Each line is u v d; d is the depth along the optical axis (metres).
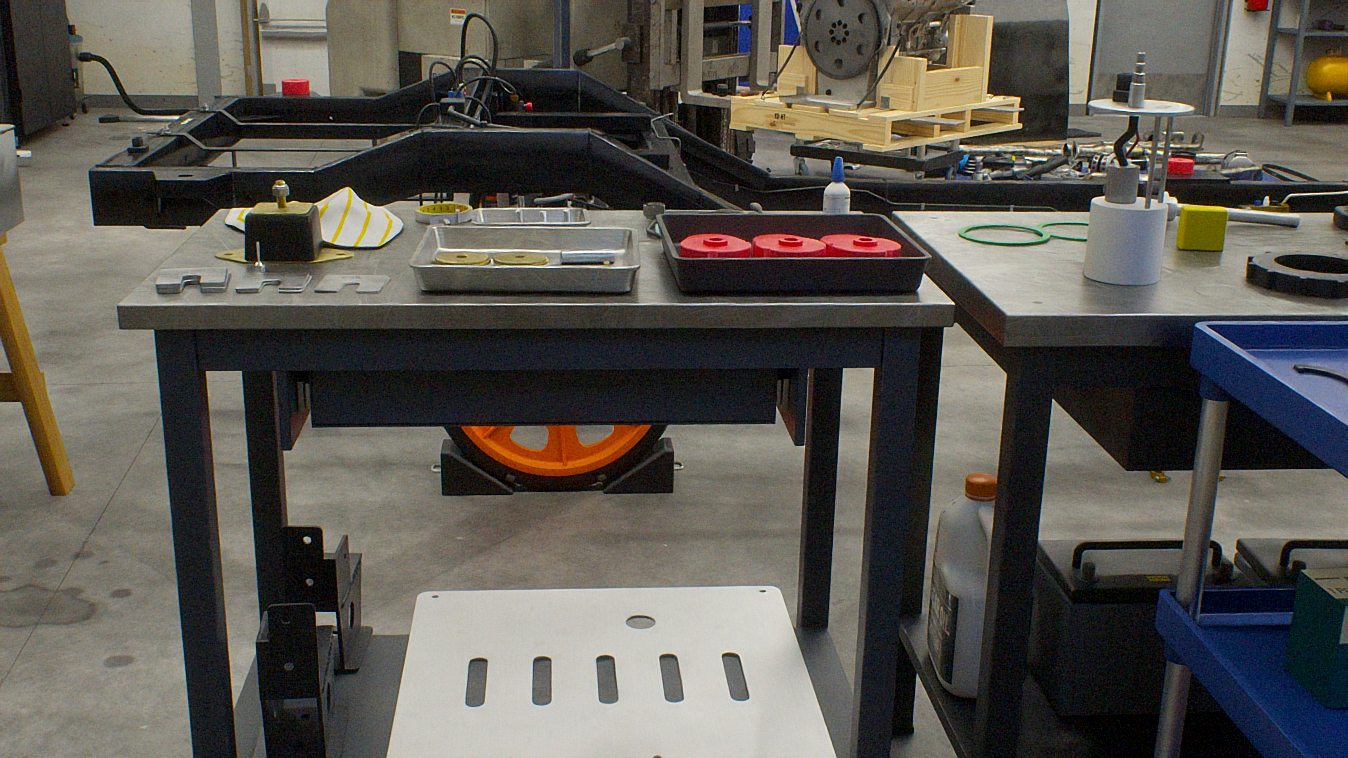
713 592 2.482
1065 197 4.827
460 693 2.150
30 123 7.952
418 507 3.334
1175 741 1.797
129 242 5.825
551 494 3.422
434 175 3.437
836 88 5.842
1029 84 8.654
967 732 2.045
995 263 1.935
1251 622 1.760
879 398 1.800
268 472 2.233
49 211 6.364
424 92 4.686
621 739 2.039
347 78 7.165
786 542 3.187
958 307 2.019
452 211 2.171
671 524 3.269
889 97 5.680
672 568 3.052
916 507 2.333
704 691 2.168
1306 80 9.854
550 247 1.933
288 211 1.857
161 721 2.449
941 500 3.431
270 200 3.426
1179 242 2.037
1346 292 1.790
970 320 1.962
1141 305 1.741
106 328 4.663
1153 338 1.713
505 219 2.070
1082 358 1.751
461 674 2.203
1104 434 1.898
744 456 3.682
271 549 2.272
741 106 5.945
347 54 7.126
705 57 6.399
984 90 5.932
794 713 2.114
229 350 1.721
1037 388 1.753
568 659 2.252
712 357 1.769
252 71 9.363
